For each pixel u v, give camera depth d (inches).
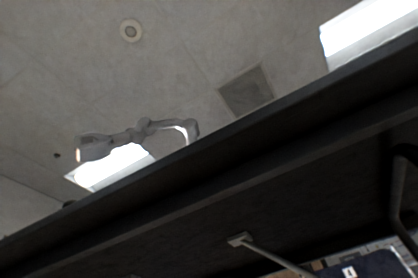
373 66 12.67
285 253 31.64
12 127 101.79
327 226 27.22
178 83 98.47
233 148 15.59
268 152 16.20
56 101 96.26
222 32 86.60
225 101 109.33
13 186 122.66
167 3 77.62
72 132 108.08
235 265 32.10
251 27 86.85
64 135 108.61
